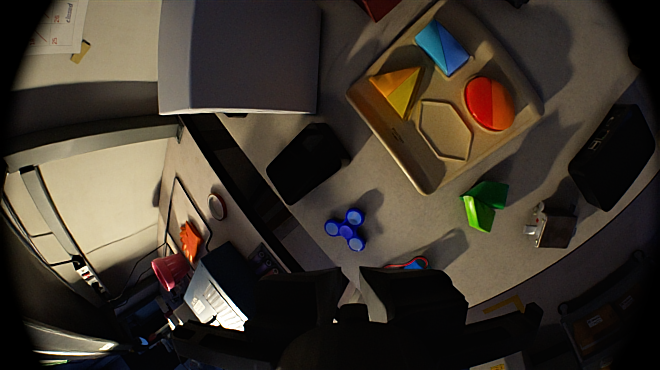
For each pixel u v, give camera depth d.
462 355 0.054
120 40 0.212
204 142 0.451
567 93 0.135
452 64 0.167
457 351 0.060
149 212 0.674
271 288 0.079
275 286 0.079
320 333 0.051
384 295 0.085
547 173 0.172
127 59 0.250
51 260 0.313
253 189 1.474
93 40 0.168
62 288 0.320
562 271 0.797
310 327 0.066
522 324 0.057
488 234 0.225
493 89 0.156
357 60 0.234
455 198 0.234
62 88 0.168
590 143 0.131
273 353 0.068
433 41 0.167
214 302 0.436
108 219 0.488
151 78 0.327
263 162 0.351
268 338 0.066
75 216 0.351
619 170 0.101
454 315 0.060
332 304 0.110
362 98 0.238
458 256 0.251
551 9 0.110
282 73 0.193
